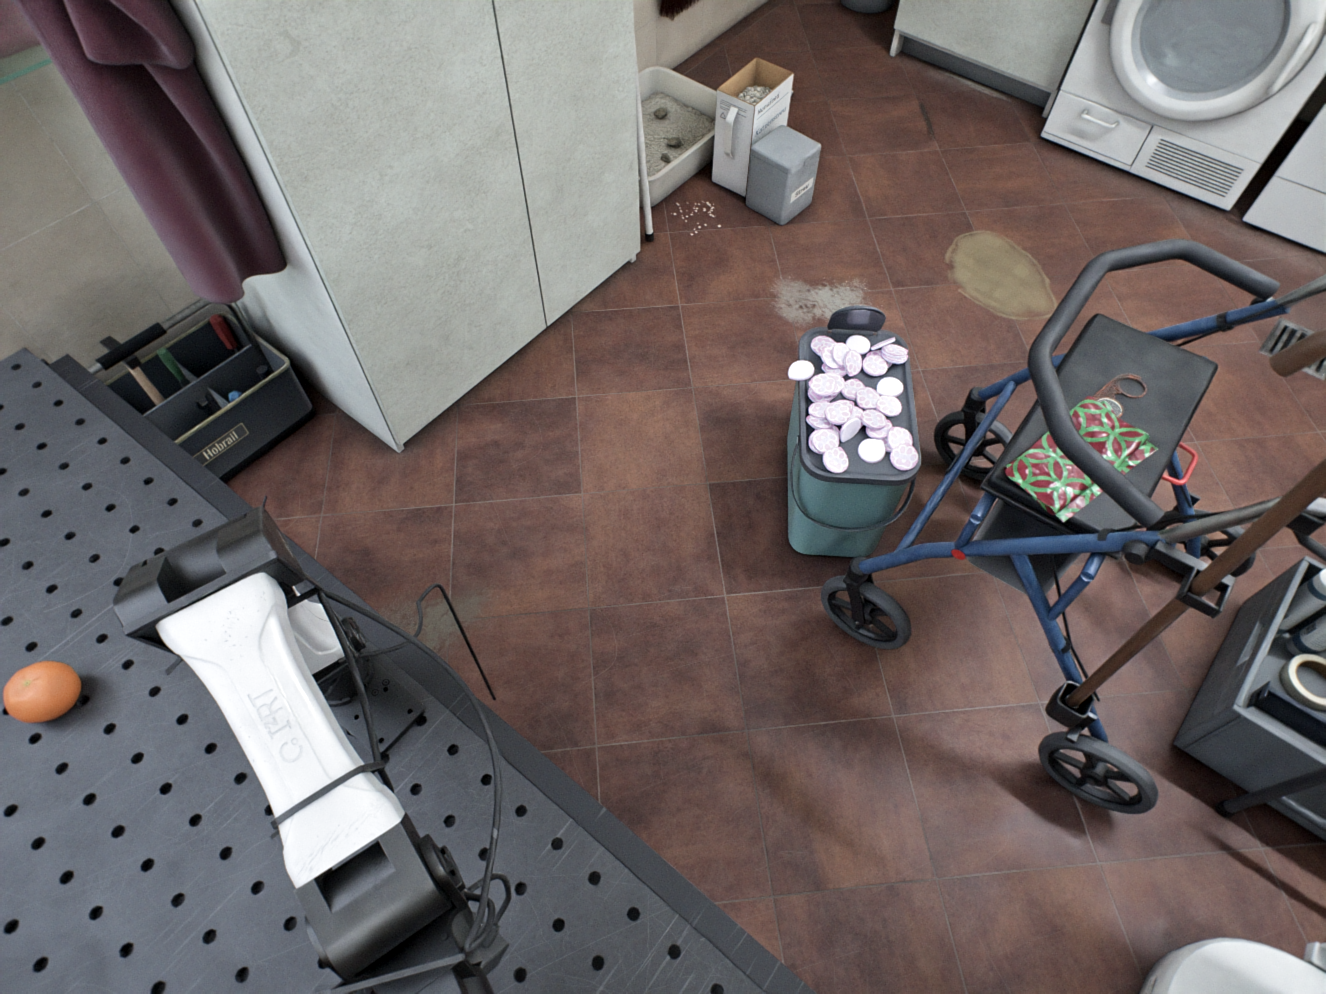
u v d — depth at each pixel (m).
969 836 1.610
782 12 3.206
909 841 1.604
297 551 1.050
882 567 1.568
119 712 0.937
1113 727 1.727
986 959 1.501
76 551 1.046
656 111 2.768
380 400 1.902
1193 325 1.469
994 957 1.503
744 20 3.176
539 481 2.044
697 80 2.967
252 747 0.515
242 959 0.809
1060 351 2.284
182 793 0.891
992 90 2.936
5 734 0.924
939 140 2.787
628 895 0.839
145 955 0.812
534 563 1.921
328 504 2.004
